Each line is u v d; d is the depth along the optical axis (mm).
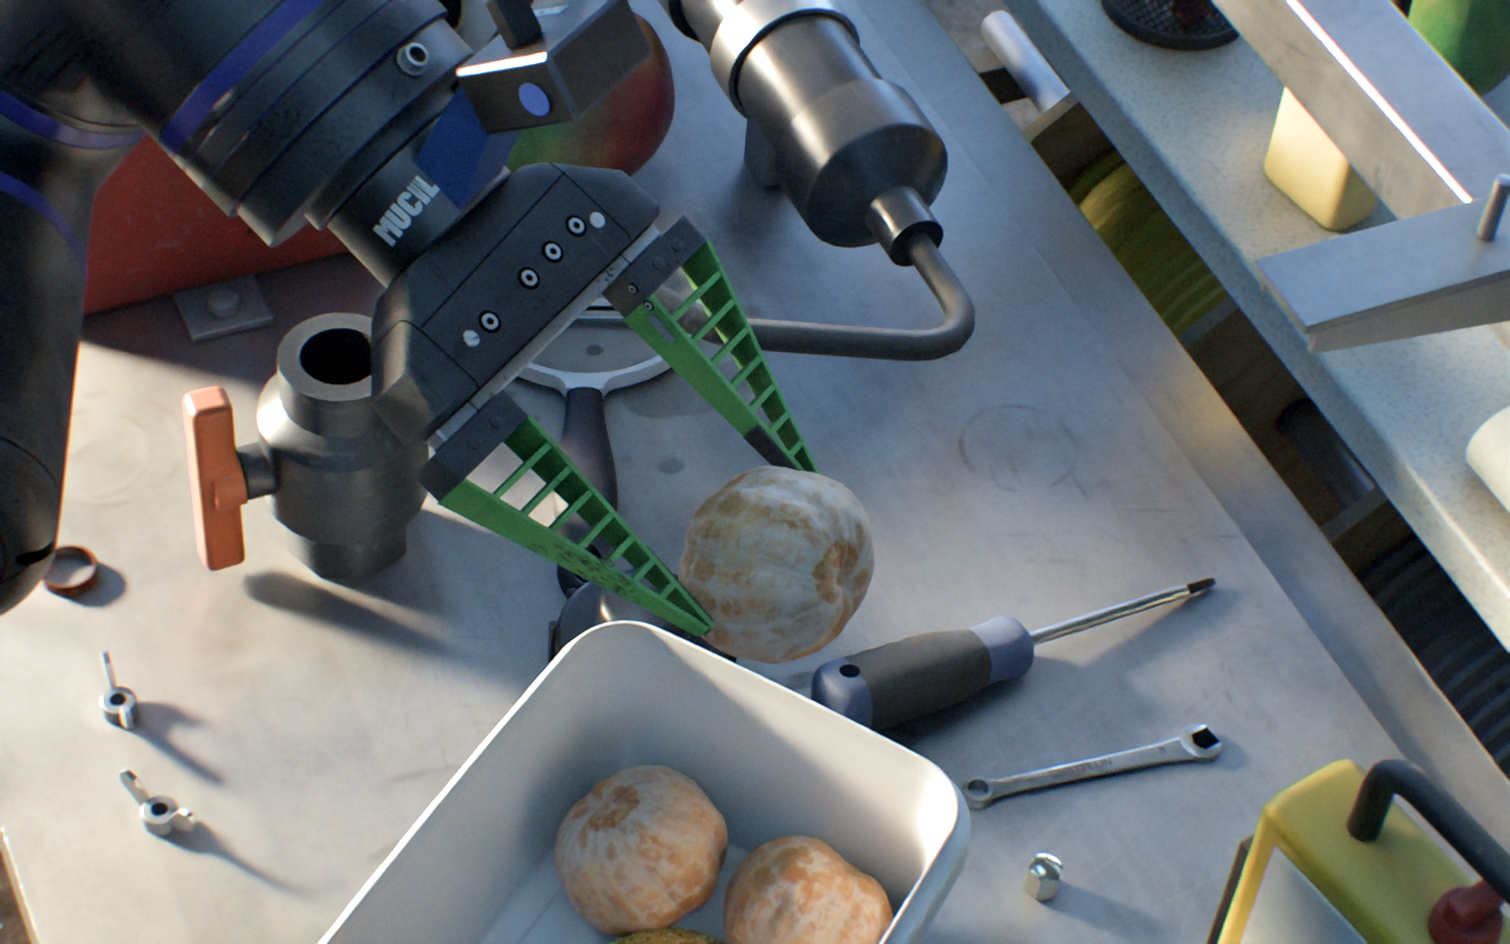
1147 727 1237
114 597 1245
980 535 1305
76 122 955
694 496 1309
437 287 934
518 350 955
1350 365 1369
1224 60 1521
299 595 1253
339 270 1393
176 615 1241
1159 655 1265
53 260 938
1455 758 1245
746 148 1460
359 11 918
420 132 939
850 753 1104
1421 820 1213
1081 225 1463
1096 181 2061
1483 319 927
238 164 923
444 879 1084
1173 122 1483
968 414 1357
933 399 1362
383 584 1261
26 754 1185
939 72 1538
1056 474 1335
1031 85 2221
